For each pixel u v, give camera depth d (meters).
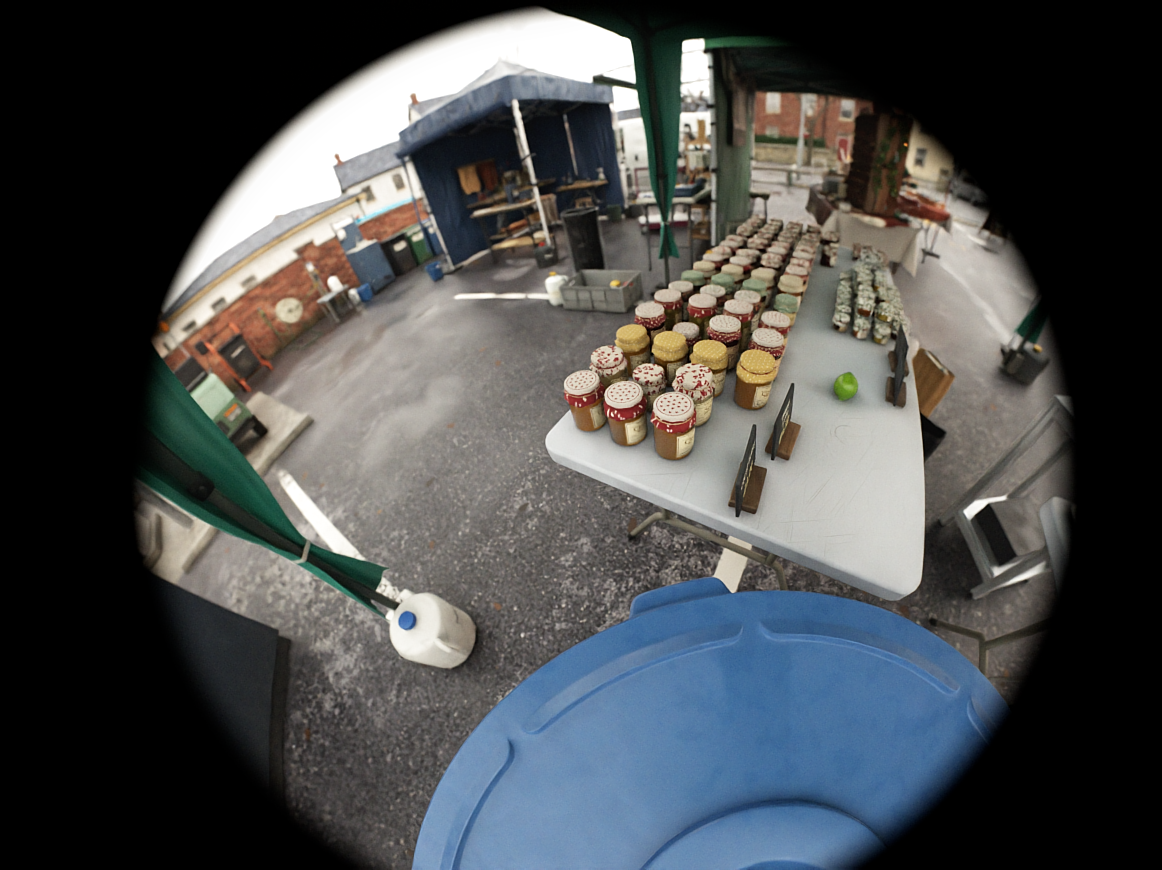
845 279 0.964
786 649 0.286
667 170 1.902
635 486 0.588
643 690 0.288
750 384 0.603
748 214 4.220
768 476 0.549
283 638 1.163
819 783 0.202
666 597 0.355
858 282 0.871
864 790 0.185
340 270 4.963
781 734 0.238
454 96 2.695
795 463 0.556
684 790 0.224
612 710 0.280
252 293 3.670
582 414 0.641
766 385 0.600
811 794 0.197
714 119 1.731
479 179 4.206
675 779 0.232
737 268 0.885
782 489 0.529
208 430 0.464
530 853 0.199
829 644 0.278
